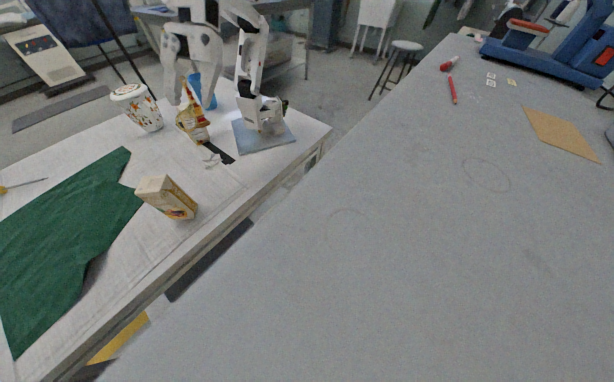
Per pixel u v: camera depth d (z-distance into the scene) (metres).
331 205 0.170
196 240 0.293
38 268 0.252
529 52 0.453
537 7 1.552
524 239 0.149
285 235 0.151
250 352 0.104
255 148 0.425
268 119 0.448
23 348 0.190
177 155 0.419
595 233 0.150
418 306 0.119
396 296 0.123
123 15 0.974
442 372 0.097
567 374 0.090
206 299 0.121
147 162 0.404
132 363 0.097
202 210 0.327
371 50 3.283
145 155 0.419
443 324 0.112
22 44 1.805
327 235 0.151
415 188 0.184
